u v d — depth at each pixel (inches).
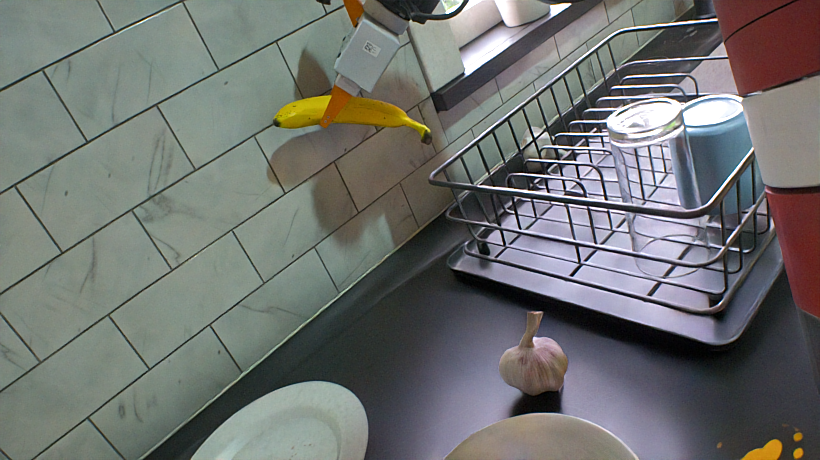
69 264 22.57
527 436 16.48
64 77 21.51
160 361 25.40
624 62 43.22
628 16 43.01
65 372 22.97
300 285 29.09
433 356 23.83
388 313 27.60
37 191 21.50
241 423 23.74
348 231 30.39
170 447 25.32
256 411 24.02
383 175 31.28
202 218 25.60
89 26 21.77
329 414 22.40
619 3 42.10
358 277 31.22
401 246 32.61
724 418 16.72
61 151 21.82
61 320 22.64
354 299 29.79
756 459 15.28
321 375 25.59
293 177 28.01
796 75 6.30
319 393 23.45
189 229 25.32
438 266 29.40
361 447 20.16
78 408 23.45
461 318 25.21
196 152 25.04
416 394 22.38
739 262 21.52
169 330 25.40
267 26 26.17
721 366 18.26
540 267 25.88
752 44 6.81
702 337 19.32
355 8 24.54
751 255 21.57
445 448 19.73
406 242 32.78
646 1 44.21
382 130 30.83
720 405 17.13
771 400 16.56
